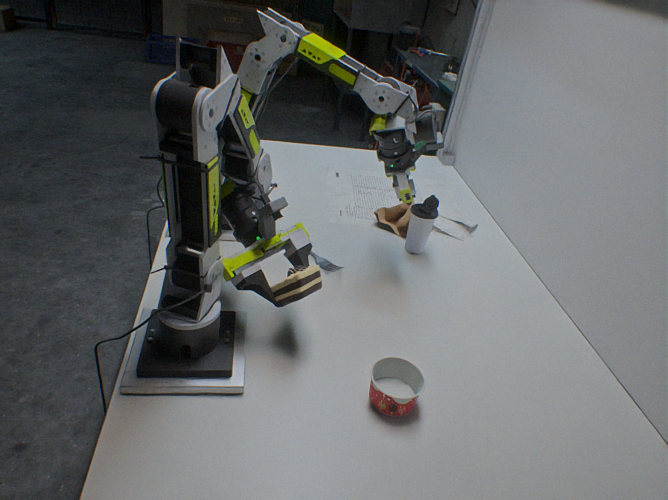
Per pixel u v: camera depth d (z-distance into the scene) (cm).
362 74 90.8
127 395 74.1
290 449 70.6
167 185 67.0
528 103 128.2
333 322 94.8
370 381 83.6
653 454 79.6
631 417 85.7
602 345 97.7
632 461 77.8
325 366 85.0
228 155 82.8
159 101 58.3
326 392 80.2
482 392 85.4
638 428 83.8
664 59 86.4
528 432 79.6
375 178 154.5
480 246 128.3
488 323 101.7
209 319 75.8
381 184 151.4
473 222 139.2
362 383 83.0
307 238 89.2
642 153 90.2
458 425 78.6
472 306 105.8
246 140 73.9
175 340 75.5
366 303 101.3
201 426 71.5
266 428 72.9
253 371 81.6
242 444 70.1
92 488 61.8
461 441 76.1
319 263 110.4
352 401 79.5
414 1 379.8
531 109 126.7
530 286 115.9
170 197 68.0
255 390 78.4
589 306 101.9
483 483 70.6
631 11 94.6
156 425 70.6
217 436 70.6
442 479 70.2
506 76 140.0
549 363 94.2
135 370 76.0
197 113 58.1
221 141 79.4
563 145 113.0
